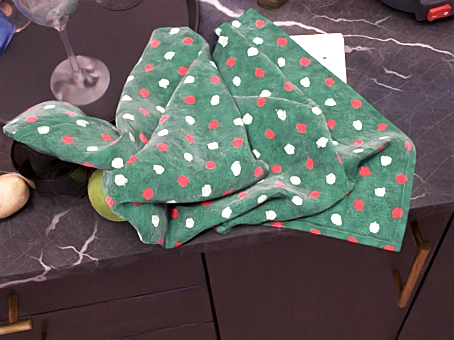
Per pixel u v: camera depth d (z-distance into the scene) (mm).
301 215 856
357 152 872
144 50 977
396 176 890
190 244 870
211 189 836
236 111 884
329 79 948
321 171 871
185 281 1016
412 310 1268
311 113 885
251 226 875
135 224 812
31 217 896
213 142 869
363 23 999
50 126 840
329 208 873
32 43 1007
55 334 1108
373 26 996
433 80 952
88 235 881
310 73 954
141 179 800
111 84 971
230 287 1060
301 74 954
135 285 1001
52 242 880
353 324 1288
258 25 996
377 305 1221
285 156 897
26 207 902
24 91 973
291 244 965
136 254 869
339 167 861
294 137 892
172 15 1017
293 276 1060
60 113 863
